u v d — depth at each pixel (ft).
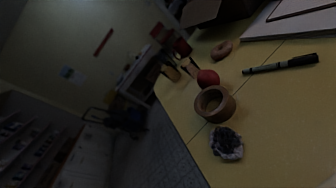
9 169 5.651
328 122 0.585
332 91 0.630
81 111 8.707
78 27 6.740
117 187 5.894
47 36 6.523
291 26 0.930
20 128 6.441
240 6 1.435
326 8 0.810
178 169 3.838
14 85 6.963
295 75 0.793
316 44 0.797
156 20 7.700
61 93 7.855
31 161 6.412
